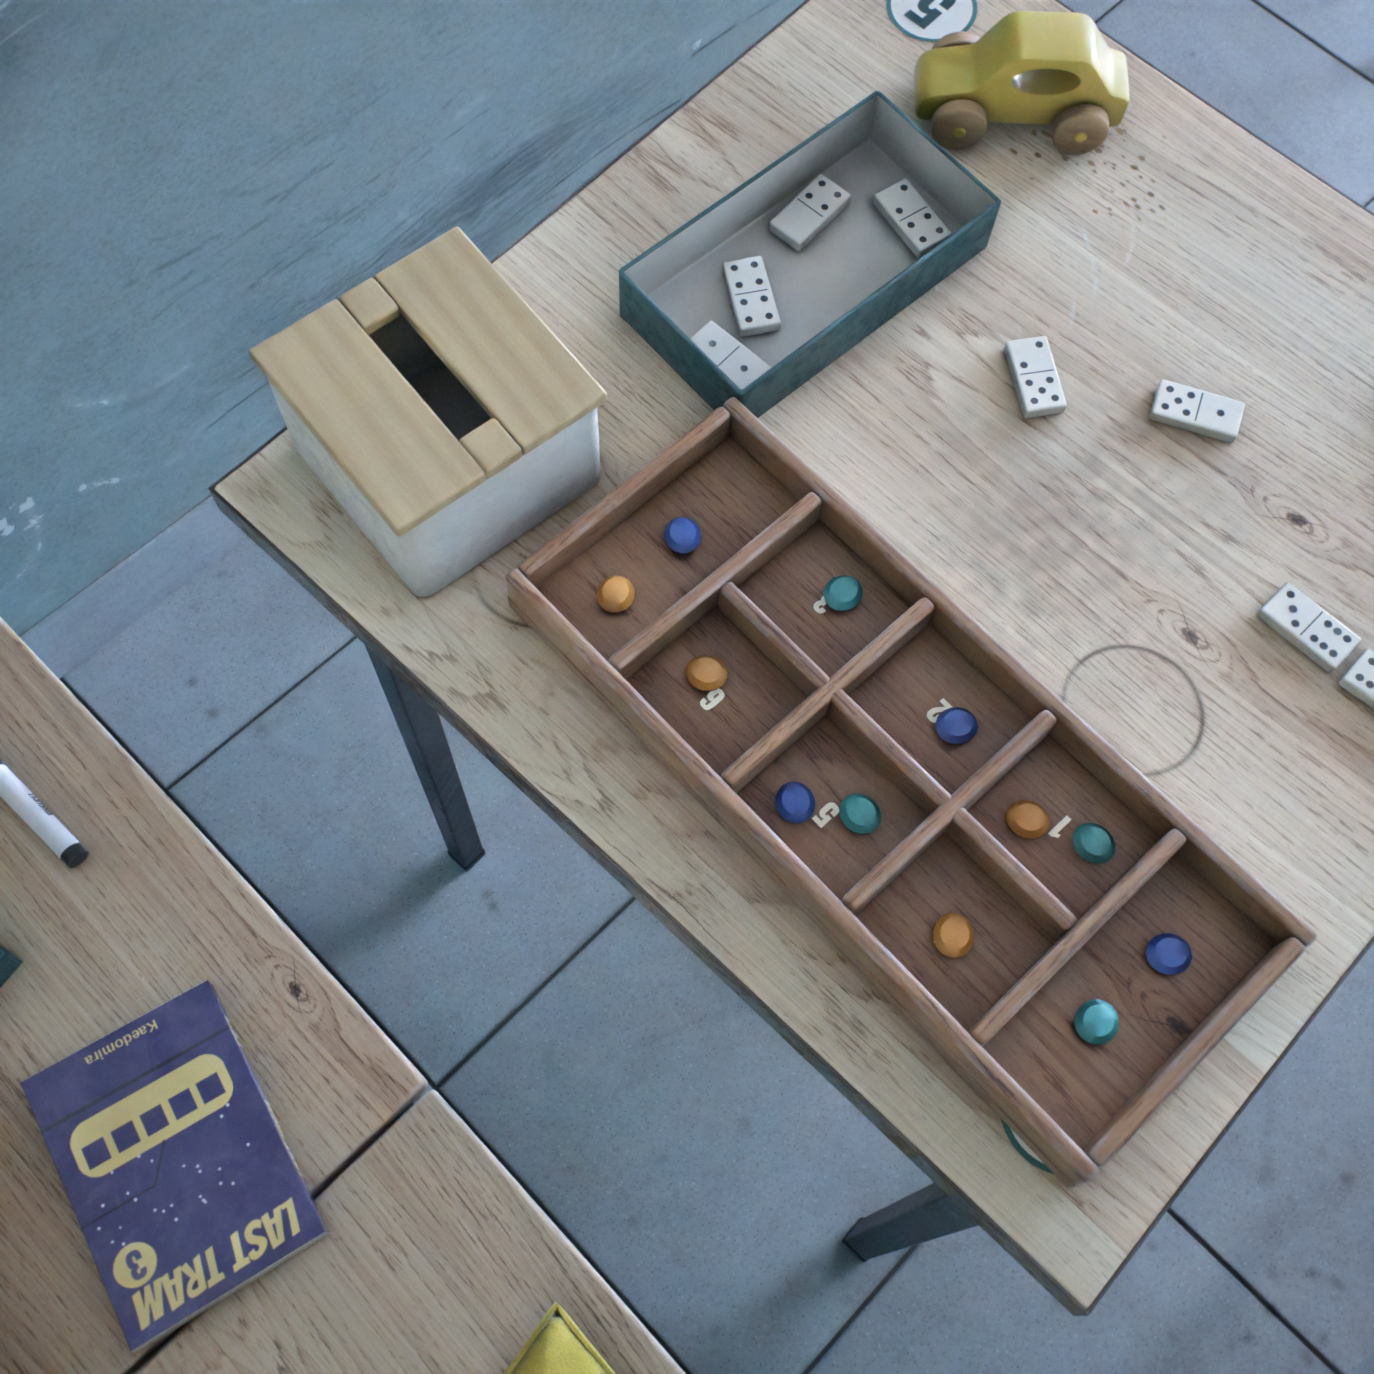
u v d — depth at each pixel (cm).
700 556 82.5
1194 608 83.6
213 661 157.9
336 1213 95.6
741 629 80.4
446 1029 144.4
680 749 75.6
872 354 89.3
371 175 138.7
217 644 158.6
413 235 149.3
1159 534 85.3
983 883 76.0
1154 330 90.5
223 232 129.8
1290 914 73.5
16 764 106.0
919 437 87.2
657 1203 139.2
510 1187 96.5
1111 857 76.2
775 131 95.2
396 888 149.4
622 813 78.0
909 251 91.8
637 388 87.8
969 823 74.7
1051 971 72.1
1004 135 95.7
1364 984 149.3
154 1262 92.9
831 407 87.8
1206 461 87.2
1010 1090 69.9
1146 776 79.8
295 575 84.1
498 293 79.2
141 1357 92.7
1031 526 85.3
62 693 108.0
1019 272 91.8
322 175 134.0
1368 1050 146.9
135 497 145.7
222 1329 93.0
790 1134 141.9
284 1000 100.4
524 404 76.8
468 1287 94.3
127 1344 92.6
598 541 82.6
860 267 91.2
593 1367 89.8
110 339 128.8
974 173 94.5
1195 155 95.5
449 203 150.1
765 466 84.4
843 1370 134.7
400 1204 95.9
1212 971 74.8
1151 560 84.7
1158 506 86.0
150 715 155.4
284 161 129.4
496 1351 93.0
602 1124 141.7
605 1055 144.0
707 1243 138.1
